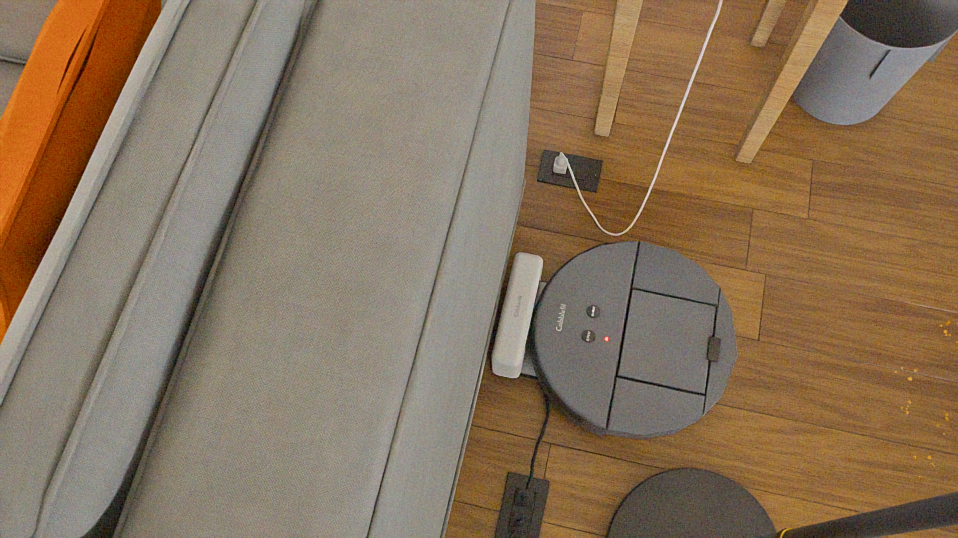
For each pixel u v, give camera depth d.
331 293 0.665
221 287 0.674
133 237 0.629
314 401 0.633
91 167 0.656
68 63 0.993
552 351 1.332
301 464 0.616
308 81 0.744
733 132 1.573
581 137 1.578
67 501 0.570
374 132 0.720
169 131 0.662
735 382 1.393
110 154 0.642
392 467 0.627
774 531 1.286
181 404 0.638
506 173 1.066
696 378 1.309
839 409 1.370
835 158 1.545
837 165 1.540
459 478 1.348
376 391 0.637
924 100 1.587
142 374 0.623
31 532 0.556
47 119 0.705
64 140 0.719
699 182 1.535
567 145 1.573
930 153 1.544
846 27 1.337
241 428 0.627
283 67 0.761
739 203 1.517
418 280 0.671
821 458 1.342
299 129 0.724
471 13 0.769
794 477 1.332
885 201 1.509
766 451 1.349
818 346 1.412
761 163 1.546
